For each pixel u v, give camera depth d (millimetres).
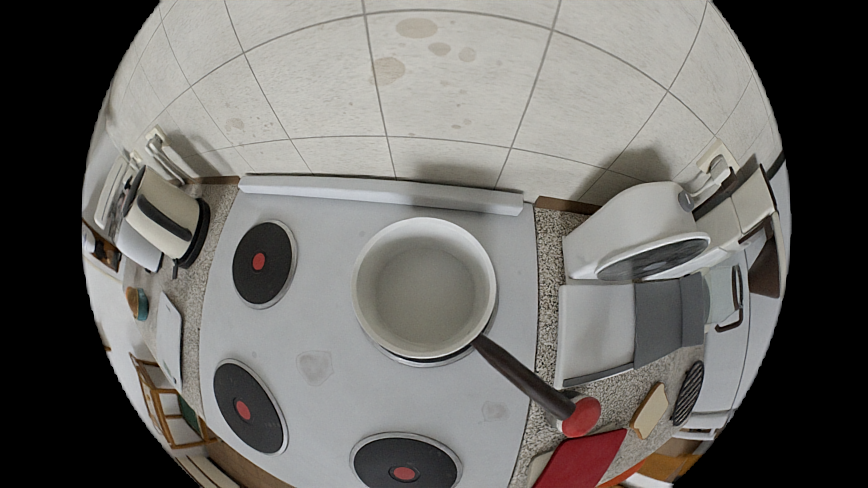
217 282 264
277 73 157
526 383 145
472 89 182
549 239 315
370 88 188
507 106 193
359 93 193
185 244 246
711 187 176
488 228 321
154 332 164
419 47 146
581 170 256
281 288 267
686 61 62
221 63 119
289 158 296
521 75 158
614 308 241
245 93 171
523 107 190
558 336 242
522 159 260
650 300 229
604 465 113
